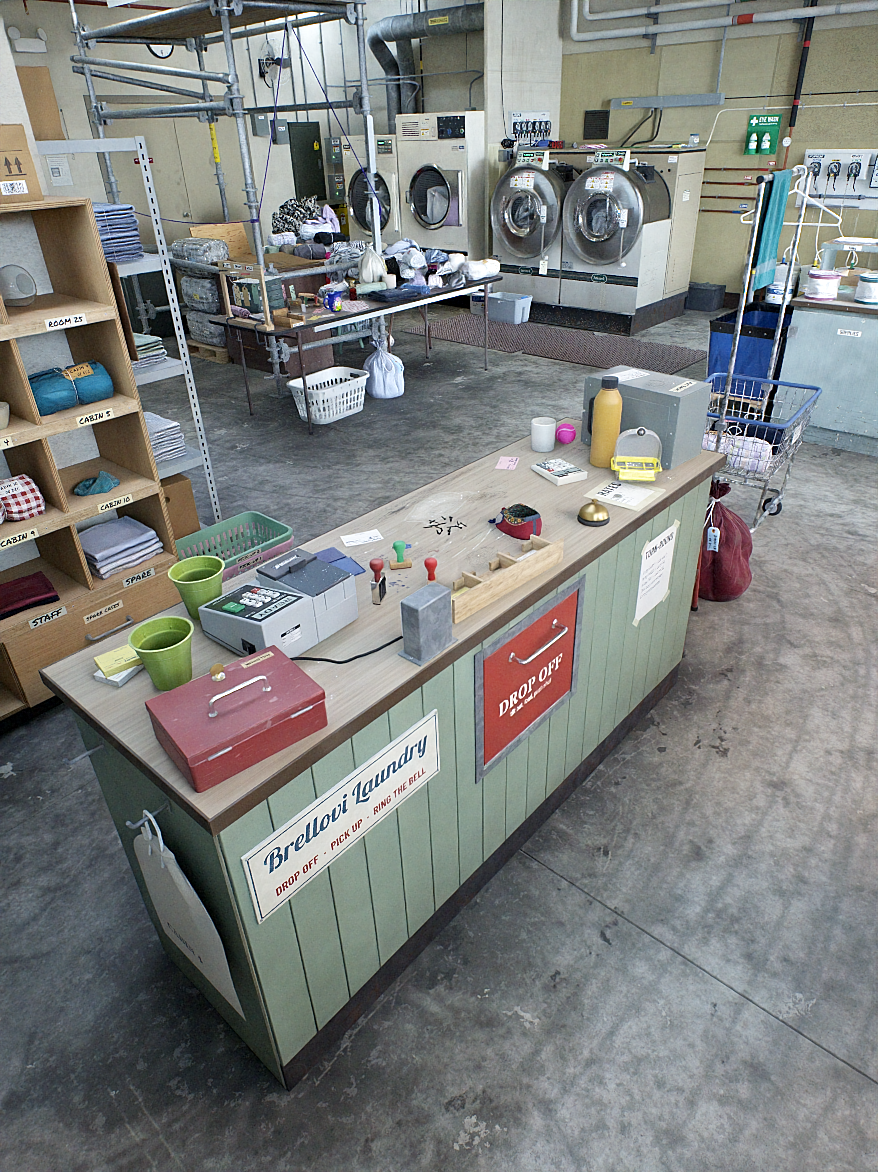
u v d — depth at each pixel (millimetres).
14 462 2711
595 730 2355
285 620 1453
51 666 1517
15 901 2115
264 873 1338
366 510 4214
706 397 2253
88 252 2418
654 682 2633
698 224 8225
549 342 7263
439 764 1679
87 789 2471
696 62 7598
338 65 9939
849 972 1869
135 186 8515
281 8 5017
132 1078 1708
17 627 2563
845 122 6993
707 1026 1768
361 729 1380
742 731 2612
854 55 6750
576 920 2013
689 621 3192
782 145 7401
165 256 3113
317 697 1294
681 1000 1822
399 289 5675
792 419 3282
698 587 3196
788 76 7138
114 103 8075
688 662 2952
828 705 2713
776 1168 1526
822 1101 1627
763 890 2074
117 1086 1695
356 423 5464
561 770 2249
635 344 7110
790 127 7238
